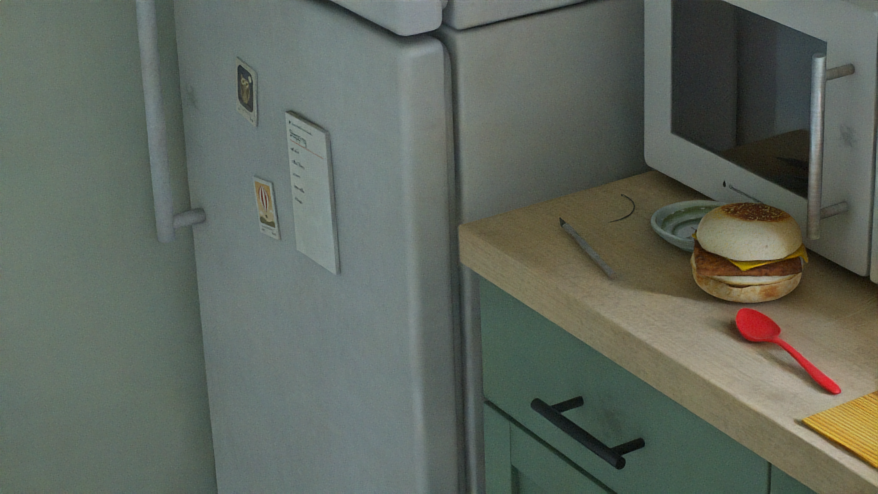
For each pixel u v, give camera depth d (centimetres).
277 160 233.3
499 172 213.6
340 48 213.3
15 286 256.6
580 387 197.0
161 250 266.1
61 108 251.9
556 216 206.3
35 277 257.7
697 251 188.7
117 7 251.3
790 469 167.5
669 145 209.1
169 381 273.3
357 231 220.3
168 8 255.0
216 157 248.2
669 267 194.9
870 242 186.4
